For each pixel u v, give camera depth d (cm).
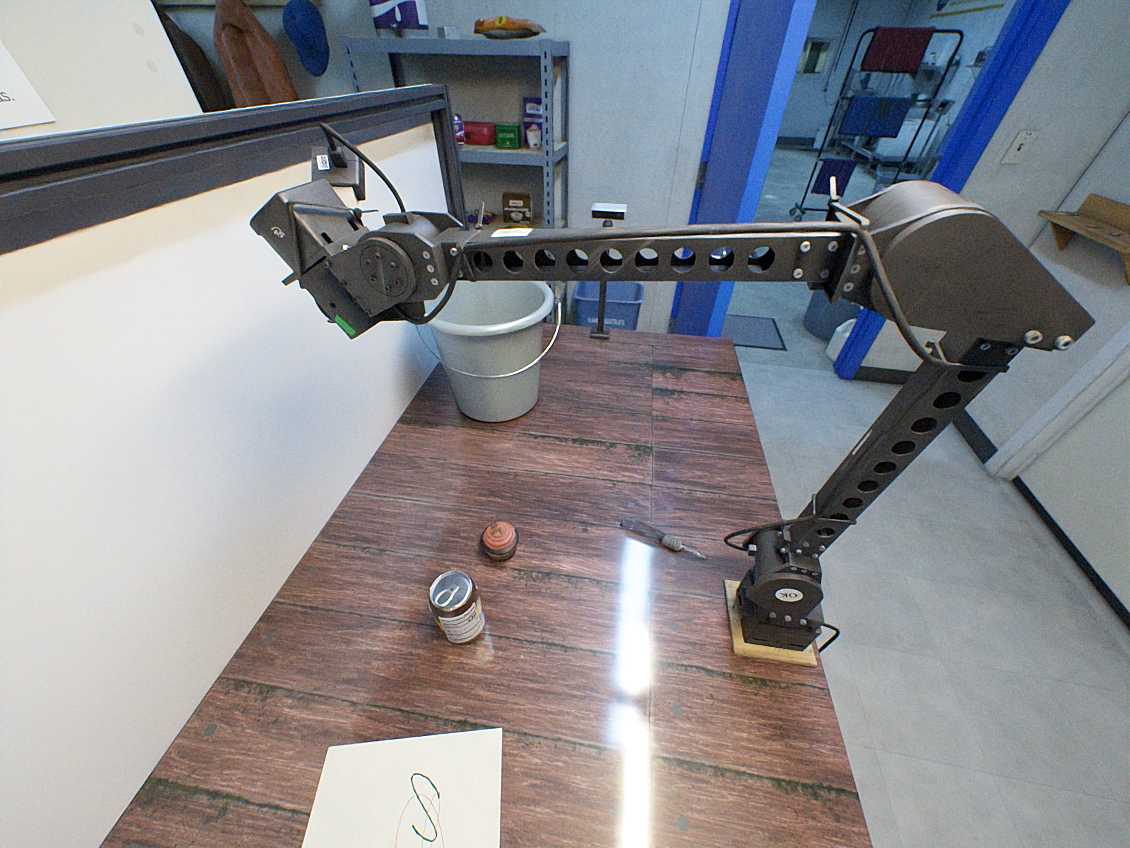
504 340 81.2
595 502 81.0
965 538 172.8
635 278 32.4
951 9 654.0
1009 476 196.1
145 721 48.6
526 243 30.5
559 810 48.0
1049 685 132.5
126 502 44.2
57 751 40.7
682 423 98.8
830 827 47.3
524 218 217.0
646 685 57.7
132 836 45.9
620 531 76.2
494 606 65.6
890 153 659.0
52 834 41.0
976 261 24.4
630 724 54.3
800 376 258.8
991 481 196.4
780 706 56.0
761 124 101.0
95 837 44.8
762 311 324.0
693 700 56.4
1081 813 110.0
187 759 51.0
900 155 658.4
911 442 38.0
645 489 83.6
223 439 54.5
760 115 103.1
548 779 50.1
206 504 53.2
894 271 25.7
